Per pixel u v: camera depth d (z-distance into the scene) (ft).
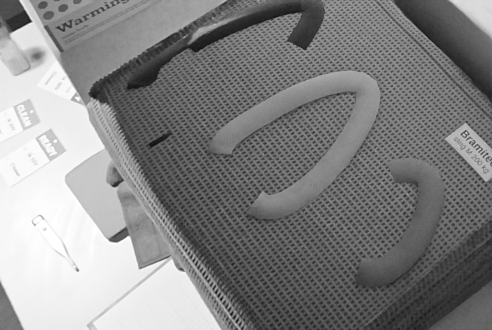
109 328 4.653
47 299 4.757
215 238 2.209
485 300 2.476
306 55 2.487
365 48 2.508
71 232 4.970
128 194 4.984
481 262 2.328
